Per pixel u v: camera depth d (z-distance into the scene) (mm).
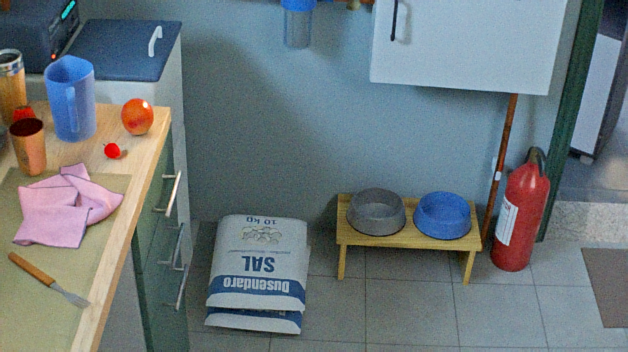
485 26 2207
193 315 2538
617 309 2622
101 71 1997
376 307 2613
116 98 2024
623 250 2883
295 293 2402
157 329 1882
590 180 3258
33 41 1950
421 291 2683
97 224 1543
